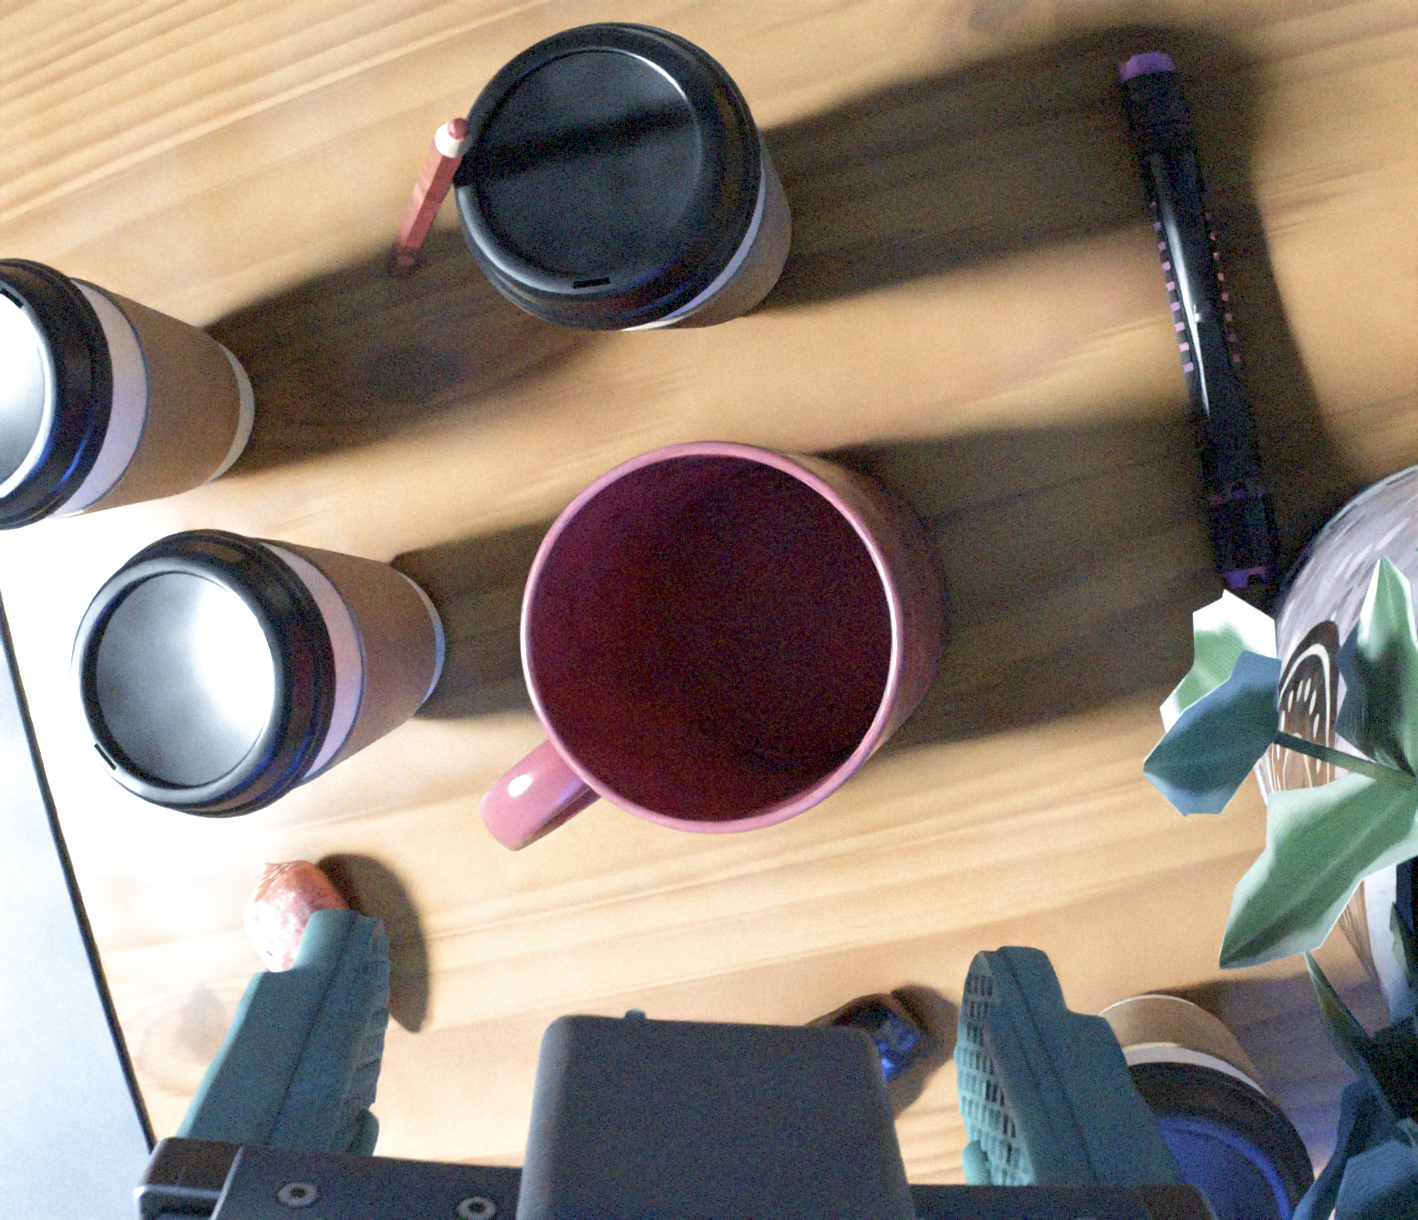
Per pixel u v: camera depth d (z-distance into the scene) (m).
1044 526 0.414
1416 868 0.389
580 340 0.440
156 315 0.414
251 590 0.352
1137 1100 0.202
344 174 0.453
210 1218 0.166
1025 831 0.421
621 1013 0.452
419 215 0.358
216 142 0.462
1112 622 0.412
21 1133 0.503
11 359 0.363
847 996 0.436
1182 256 0.386
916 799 0.427
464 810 0.458
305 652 0.356
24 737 0.489
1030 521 0.415
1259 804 0.406
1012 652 0.418
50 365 0.357
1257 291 0.396
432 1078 0.467
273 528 0.466
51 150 0.476
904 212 0.416
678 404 0.434
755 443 0.430
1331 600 0.314
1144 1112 0.199
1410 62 0.381
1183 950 0.413
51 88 0.474
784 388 0.427
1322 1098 0.407
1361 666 0.172
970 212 0.412
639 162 0.324
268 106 0.457
